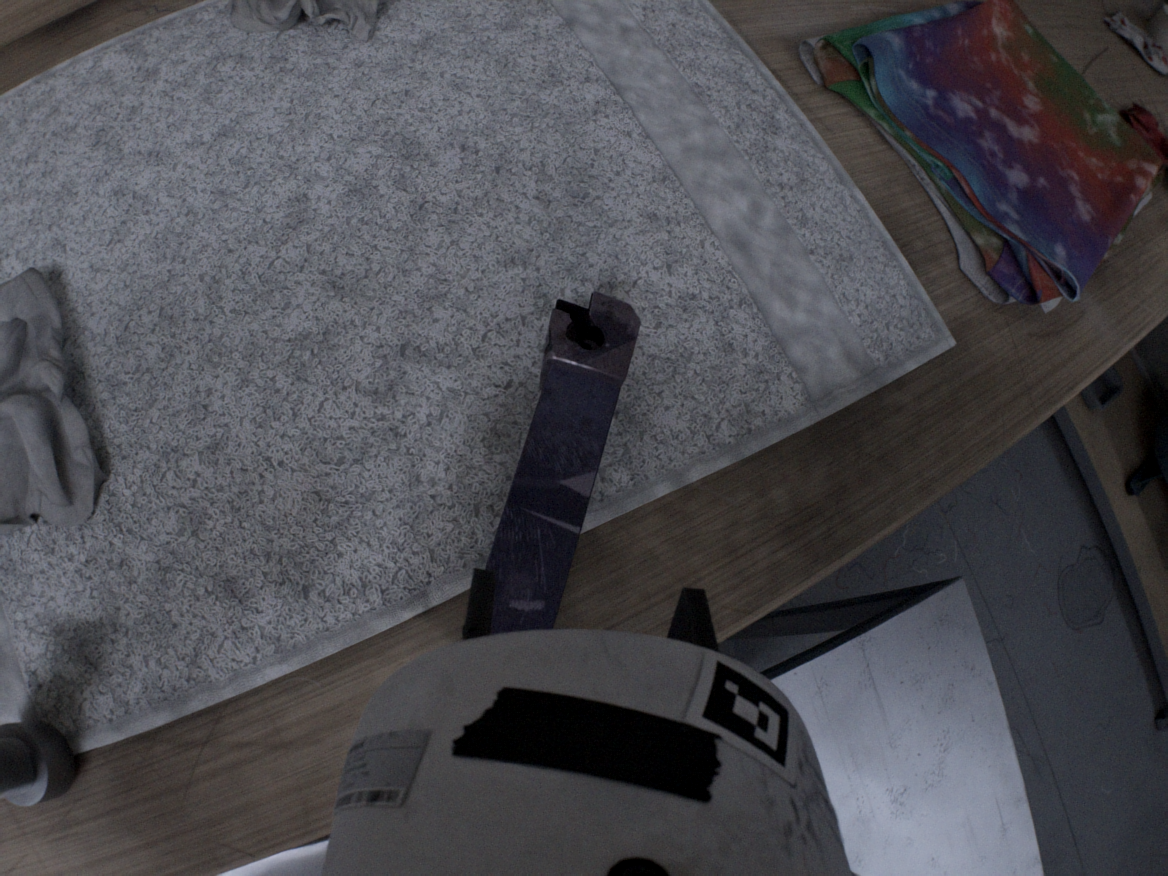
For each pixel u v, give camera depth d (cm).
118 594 20.9
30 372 22.1
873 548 120.1
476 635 11.0
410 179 27.7
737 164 30.8
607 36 32.3
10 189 24.5
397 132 28.3
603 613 24.1
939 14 35.9
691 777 7.4
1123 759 115.3
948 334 30.0
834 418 28.0
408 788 7.5
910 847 38.0
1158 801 113.3
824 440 27.6
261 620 21.6
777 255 29.5
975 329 31.1
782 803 7.6
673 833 6.7
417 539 23.4
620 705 8.3
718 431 26.4
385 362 25.1
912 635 42.6
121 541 21.4
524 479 22.0
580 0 33.0
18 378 21.8
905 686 41.4
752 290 28.7
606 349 23.1
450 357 25.6
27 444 20.6
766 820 7.2
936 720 41.0
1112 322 33.8
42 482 20.7
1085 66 44.2
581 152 29.5
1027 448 133.6
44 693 19.1
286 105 28.0
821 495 26.9
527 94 30.1
